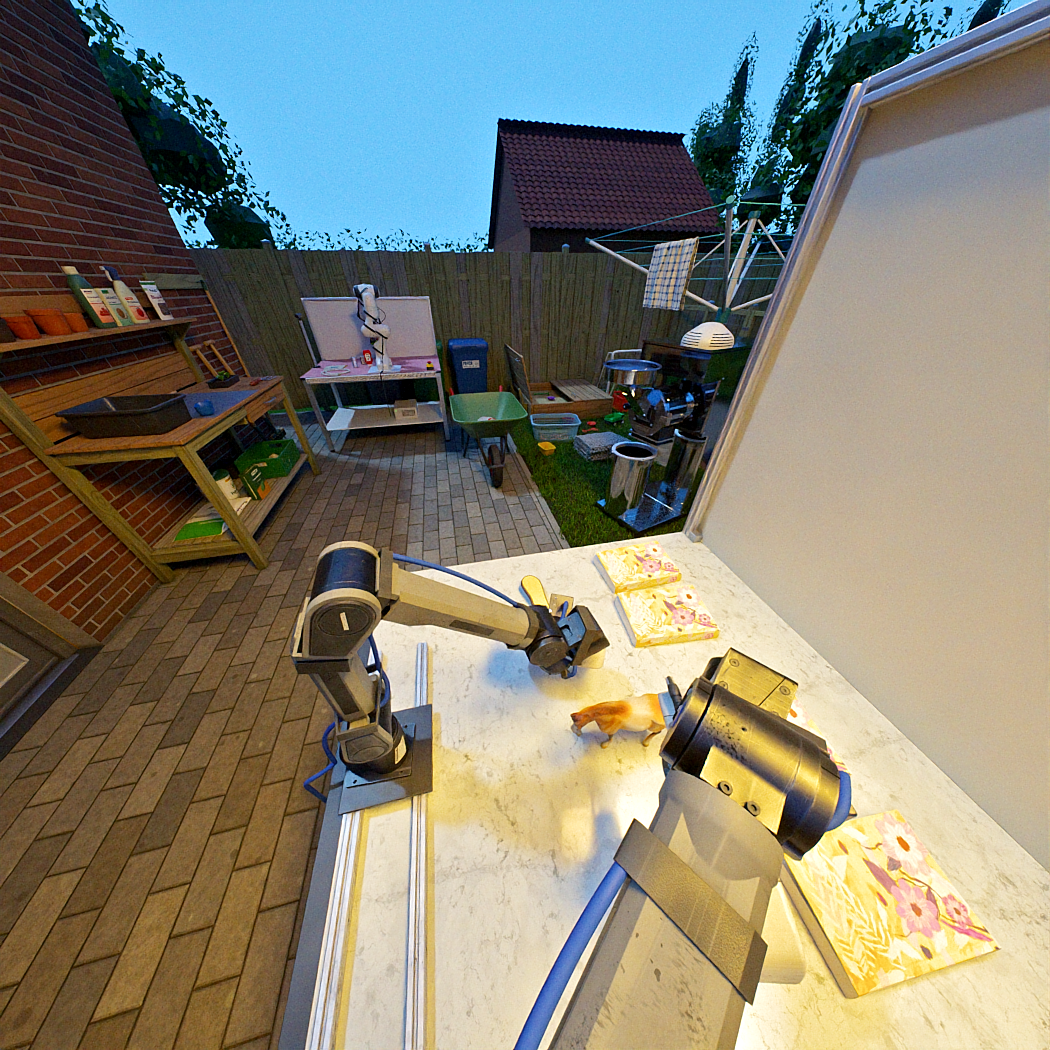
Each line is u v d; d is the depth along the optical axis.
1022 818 0.476
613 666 0.708
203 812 1.123
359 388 4.597
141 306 1.966
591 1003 0.126
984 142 0.427
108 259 1.958
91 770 1.222
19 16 1.676
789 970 0.215
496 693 0.663
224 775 1.208
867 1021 0.367
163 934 0.912
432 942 0.413
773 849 0.150
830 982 0.388
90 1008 0.820
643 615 0.774
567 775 0.552
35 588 1.419
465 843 0.485
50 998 0.831
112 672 1.531
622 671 0.699
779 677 0.247
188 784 1.186
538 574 0.933
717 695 0.195
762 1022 0.367
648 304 2.168
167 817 1.113
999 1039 0.358
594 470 3.137
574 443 3.522
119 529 1.741
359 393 4.635
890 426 0.558
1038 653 0.442
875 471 0.587
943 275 0.477
